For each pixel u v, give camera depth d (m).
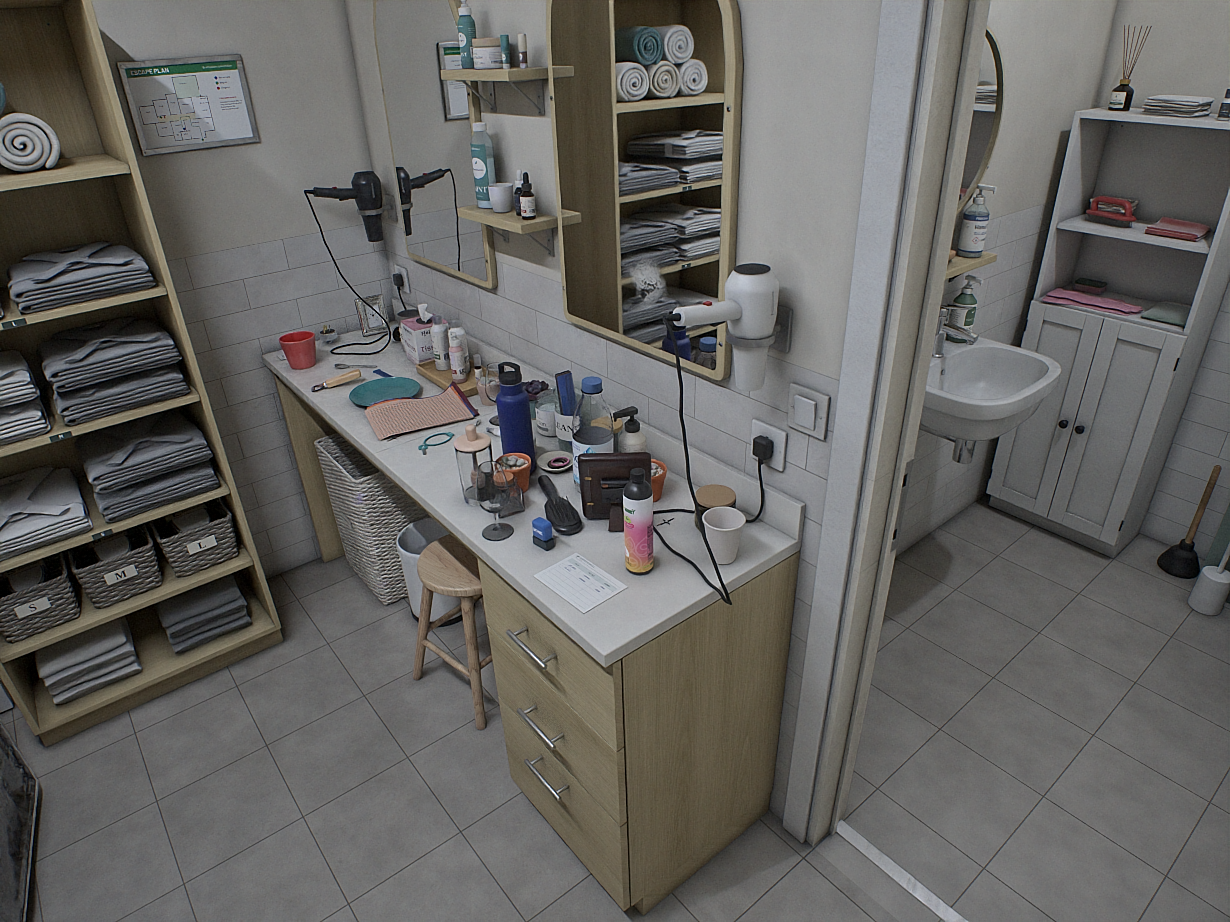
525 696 1.651
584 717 1.437
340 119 2.408
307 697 2.313
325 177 2.446
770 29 1.178
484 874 1.800
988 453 3.044
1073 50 2.312
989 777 1.981
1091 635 2.426
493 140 1.897
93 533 2.017
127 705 2.271
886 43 1.028
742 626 1.488
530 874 1.797
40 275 1.778
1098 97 2.525
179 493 2.133
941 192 1.117
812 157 1.199
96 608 2.147
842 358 1.271
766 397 1.457
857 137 1.127
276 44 2.215
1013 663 2.336
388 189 2.479
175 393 2.032
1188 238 2.278
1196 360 2.498
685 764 1.551
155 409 2.002
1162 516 2.814
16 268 1.913
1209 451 2.617
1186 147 2.366
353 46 2.337
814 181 1.212
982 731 2.114
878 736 2.116
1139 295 2.621
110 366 1.912
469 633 2.099
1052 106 2.353
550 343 2.007
